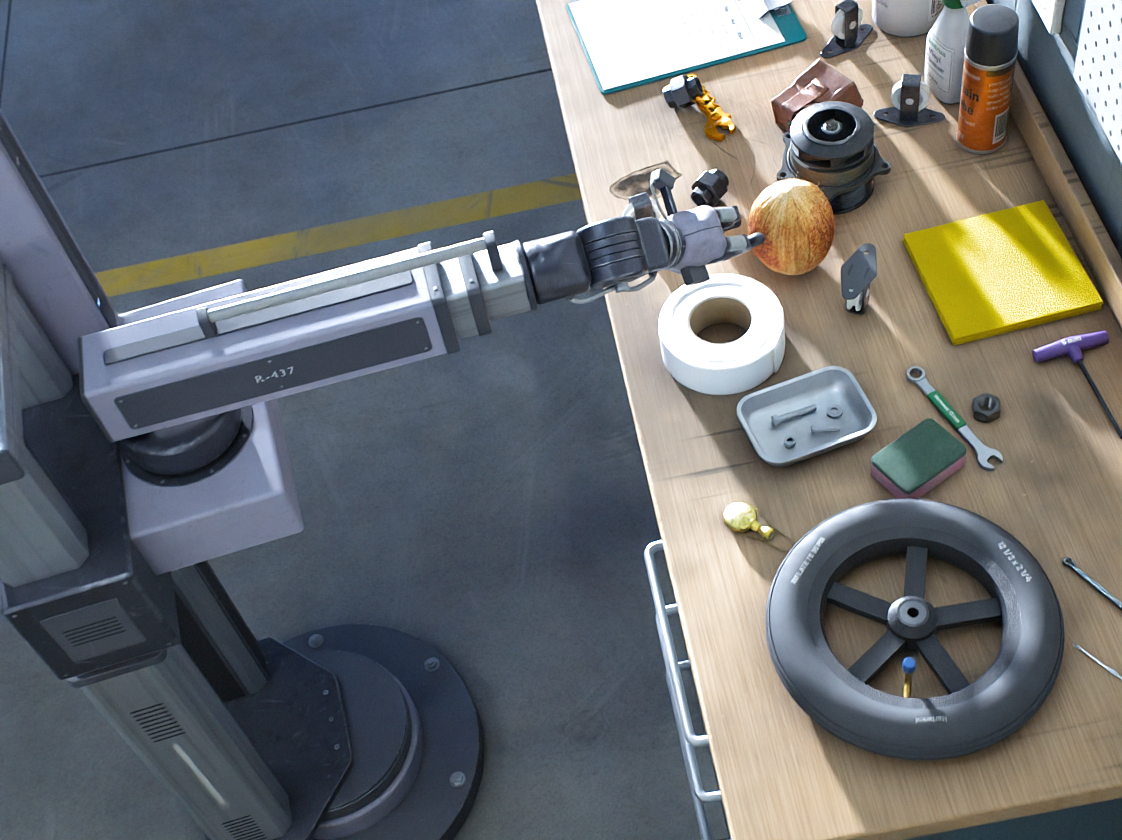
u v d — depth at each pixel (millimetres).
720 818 2424
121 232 3432
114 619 1760
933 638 1652
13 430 1587
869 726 1586
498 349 3067
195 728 2035
